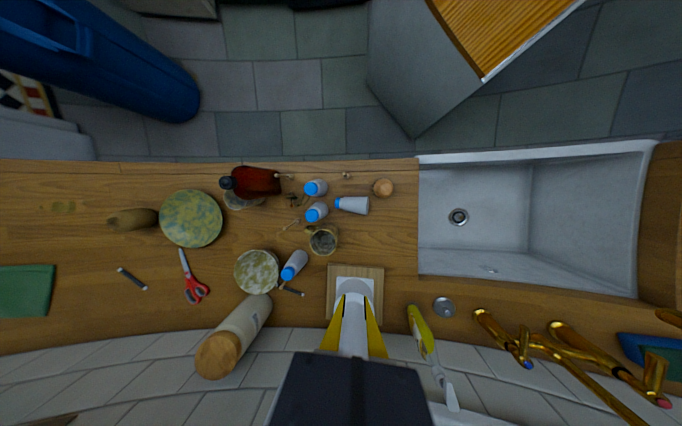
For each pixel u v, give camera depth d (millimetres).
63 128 1553
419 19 678
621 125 1290
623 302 534
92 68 1035
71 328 669
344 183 556
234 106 1493
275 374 482
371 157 1430
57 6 904
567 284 571
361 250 570
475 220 782
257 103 1474
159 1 1352
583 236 619
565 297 531
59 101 1603
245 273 566
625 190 549
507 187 760
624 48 1262
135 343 627
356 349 354
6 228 653
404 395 118
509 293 542
